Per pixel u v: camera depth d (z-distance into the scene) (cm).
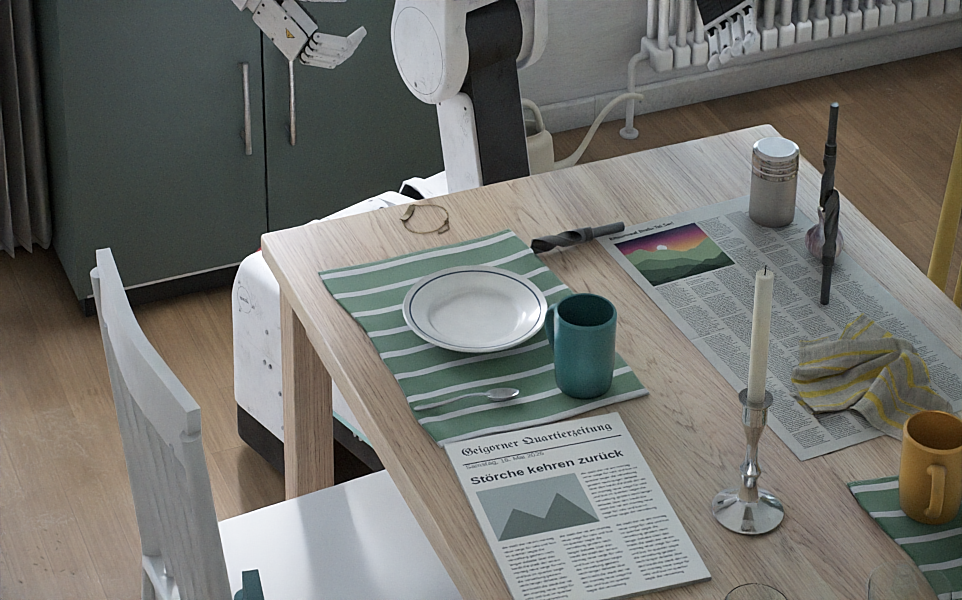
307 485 336.2
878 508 274.5
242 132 446.6
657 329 306.4
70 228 443.3
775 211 327.1
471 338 302.2
